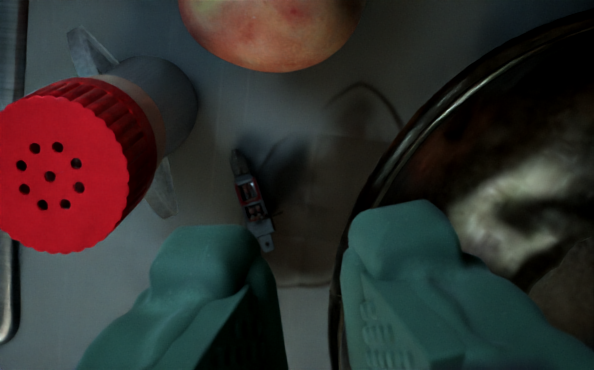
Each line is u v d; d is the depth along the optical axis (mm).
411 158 272
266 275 132
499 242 228
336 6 325
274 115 409
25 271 444
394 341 115
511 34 388
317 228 423
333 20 327
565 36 260
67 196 284
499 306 114
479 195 232
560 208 221
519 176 227
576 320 221
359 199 291
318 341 440
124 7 400
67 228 288
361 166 412
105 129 277
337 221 420
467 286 122
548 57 251
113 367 113
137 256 435
